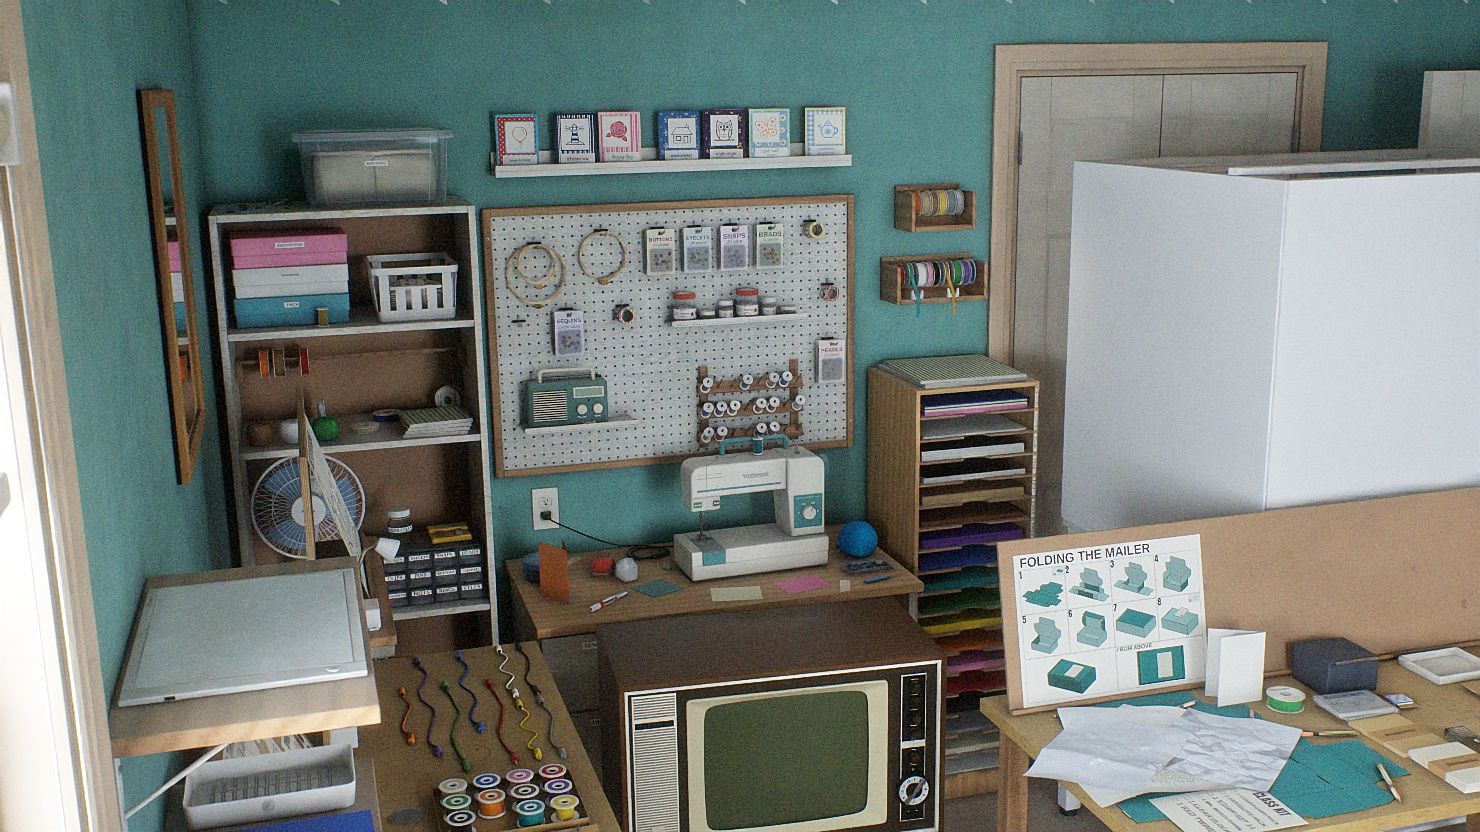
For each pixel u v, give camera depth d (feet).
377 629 8.405
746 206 12.974
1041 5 13.474
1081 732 9.054
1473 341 10.421
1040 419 14.403
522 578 12.554
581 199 12.614
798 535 12.667
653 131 12.671
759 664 10.099
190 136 10.619
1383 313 10.121
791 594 12.069
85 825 4.014
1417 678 9.830
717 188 12.946
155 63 8.224
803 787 10.310
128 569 5.348
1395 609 10.195
